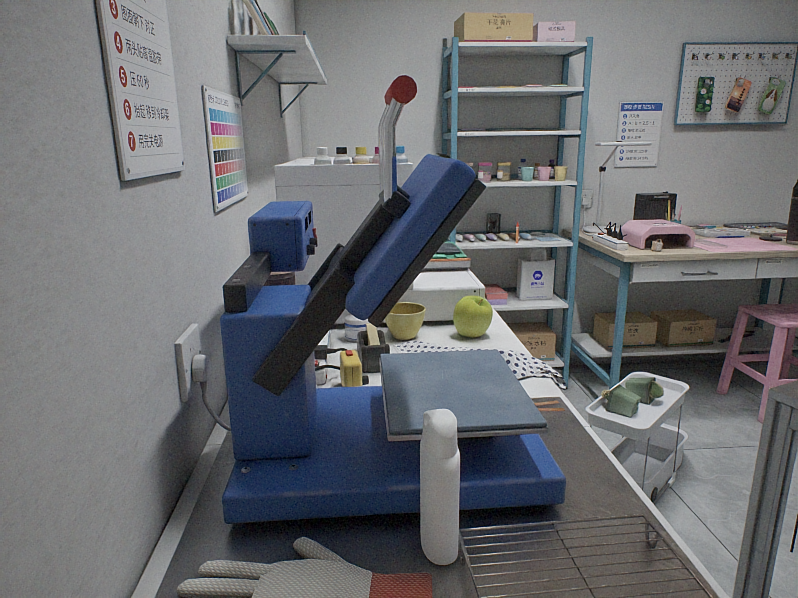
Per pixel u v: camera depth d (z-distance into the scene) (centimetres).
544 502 70.6
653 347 280.5
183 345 77.8
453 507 60.1
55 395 46.8
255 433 73.3
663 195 266.5
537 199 287.1
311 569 59.8
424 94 269.5
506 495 69.9
